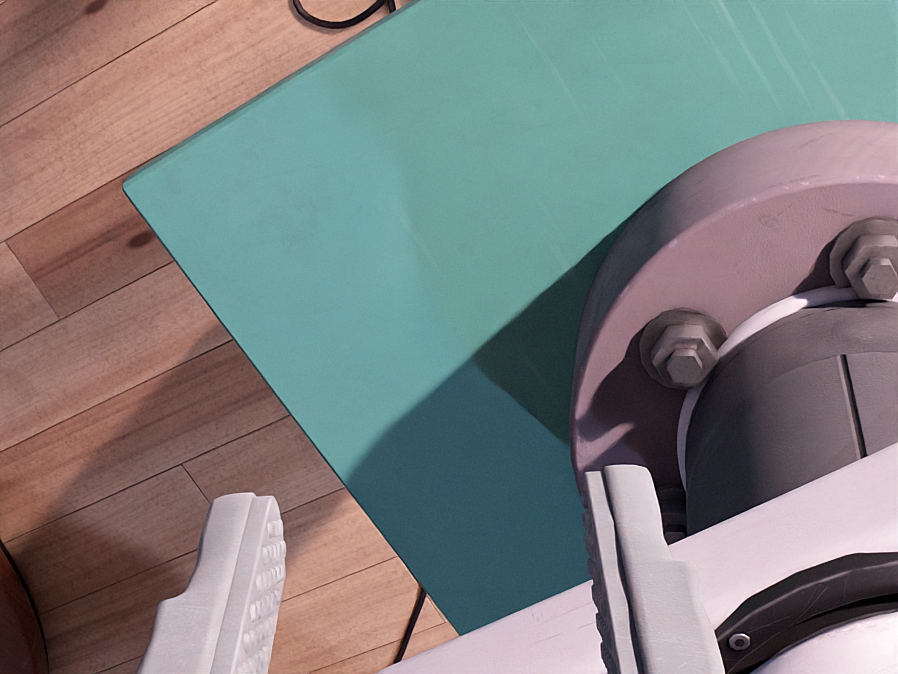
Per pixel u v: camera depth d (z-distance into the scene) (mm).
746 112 451
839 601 305
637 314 436
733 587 318
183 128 1190
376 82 460
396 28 452
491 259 484
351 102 464
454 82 458
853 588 303
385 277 491
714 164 450
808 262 423
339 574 1378
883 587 302
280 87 466
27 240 1253
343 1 1127
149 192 486
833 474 331
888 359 390
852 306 417
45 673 1435
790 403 386
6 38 1170
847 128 441
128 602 1424
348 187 478
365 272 491
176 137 1194
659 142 459
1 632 1393
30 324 1291
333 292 496
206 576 233
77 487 1367
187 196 485
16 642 1396
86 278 1263
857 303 418
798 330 415
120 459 1346
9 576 1379
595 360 445
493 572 541
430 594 549
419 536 538
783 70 444
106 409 1323
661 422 452
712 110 452
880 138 434
